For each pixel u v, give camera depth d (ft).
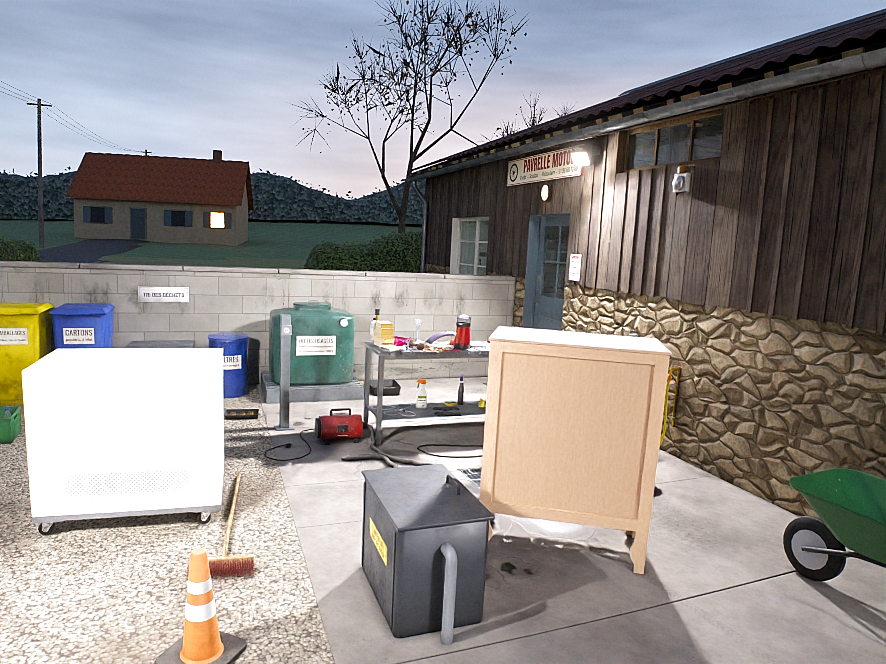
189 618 7.215
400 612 8.029
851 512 8.536
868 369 11.206
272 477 13.381
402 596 7.998
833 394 11.892
